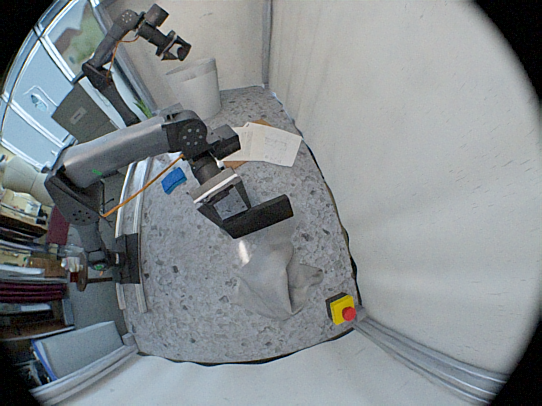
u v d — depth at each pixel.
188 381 0.145
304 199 0.408
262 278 0.266
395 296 0.175
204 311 0.288
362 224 0.297
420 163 0.114
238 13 0.222
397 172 0.164
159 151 0.153
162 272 0.316
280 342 0.263
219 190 0.223
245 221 0.276
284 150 0.471
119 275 0.255
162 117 0.135
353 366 0.140
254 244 0.360
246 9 0.206
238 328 0.277
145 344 0.214
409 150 0.128
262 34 0.352
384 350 0.131
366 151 0.228
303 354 0.233
